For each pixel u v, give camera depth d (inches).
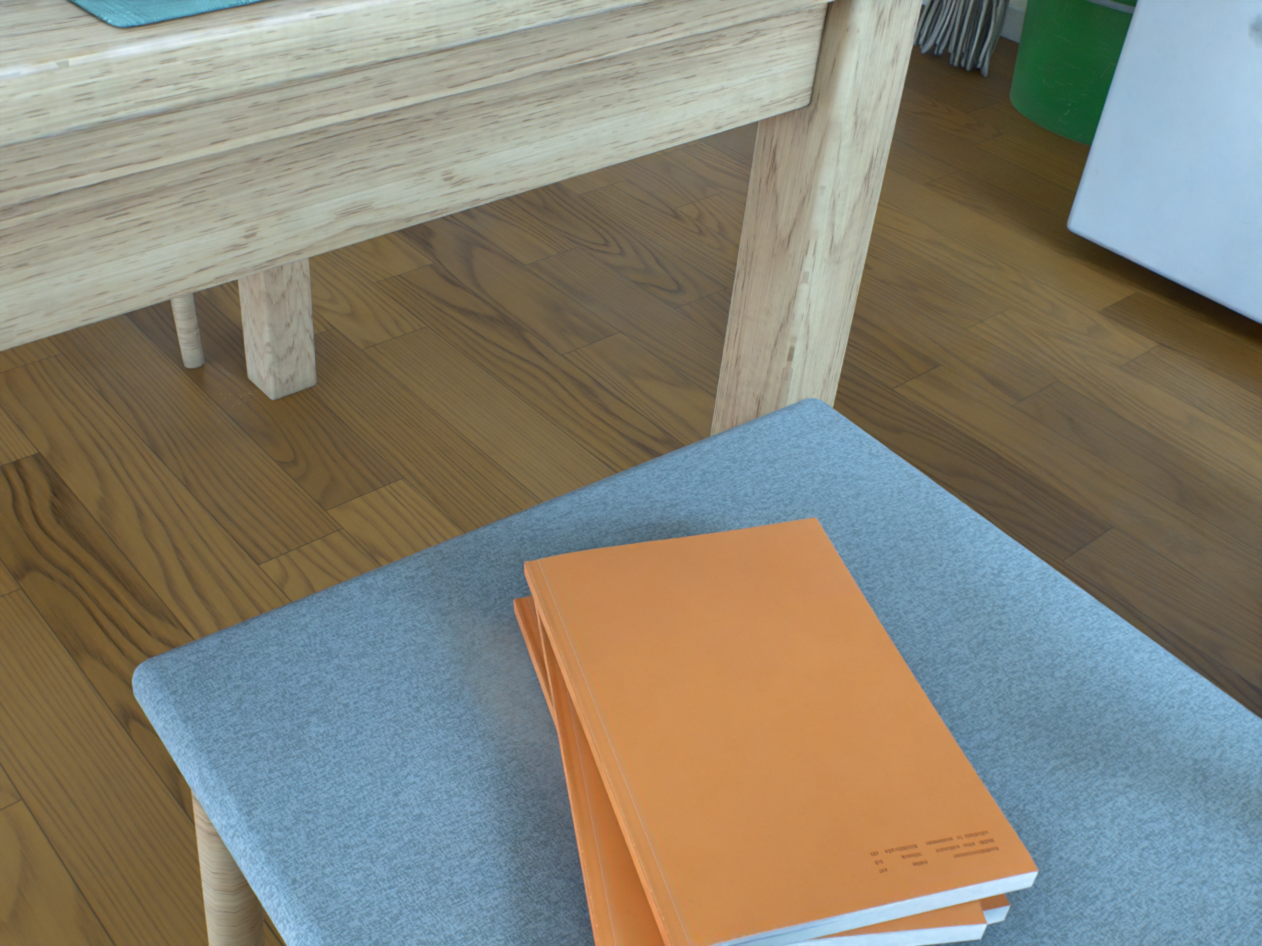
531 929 20.74
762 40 28.66
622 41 24.43
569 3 21.63
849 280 34.25
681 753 21.80
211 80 18.29
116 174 19.39
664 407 63.20
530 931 20.71
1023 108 93.27
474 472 58.37
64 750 45.19
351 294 68.88
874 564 27.96
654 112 27.66
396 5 19.56
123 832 42.87
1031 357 69.06
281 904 20.88
